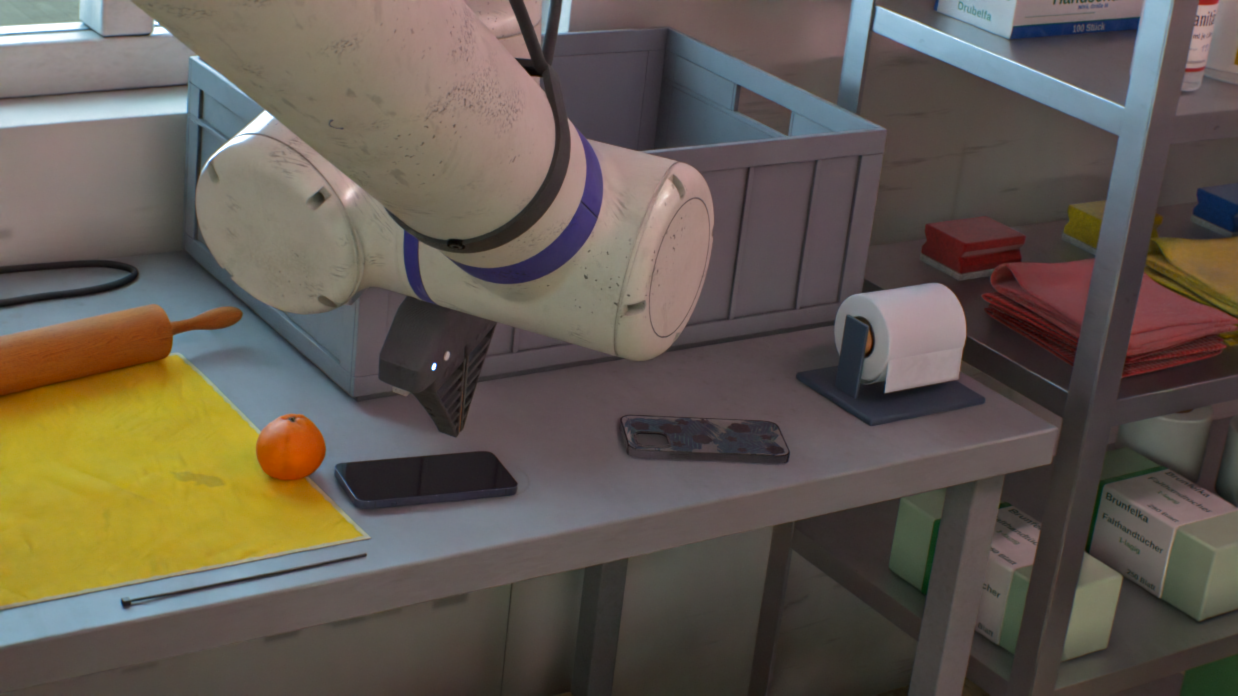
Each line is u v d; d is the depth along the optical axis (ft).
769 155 7.072
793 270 7.339
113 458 6.035
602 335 3.411
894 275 8.013
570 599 9.279
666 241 3.389
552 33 3.239
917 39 7.555
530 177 3.076
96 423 6.228
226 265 3.642
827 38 8.913
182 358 6.715
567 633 9.343
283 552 5.645
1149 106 6.681
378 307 6.441
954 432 6.825
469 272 3.341
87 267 7.332
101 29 7.456
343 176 3.495
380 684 8.865
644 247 3.337
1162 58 6.613
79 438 6.127
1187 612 8.137
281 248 3.557
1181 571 8.134
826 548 8.353
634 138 8.394
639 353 3.443
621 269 3.335
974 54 7.325
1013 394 10.397
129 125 7.330
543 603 9.200
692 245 3.500
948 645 7.205
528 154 3.044
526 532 5.900
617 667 9.590
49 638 5.140
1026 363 7.342
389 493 5.959
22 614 5.221
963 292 7.923
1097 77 7.095
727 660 9.971
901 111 9.297
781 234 7.248
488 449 6.356
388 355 4.193
